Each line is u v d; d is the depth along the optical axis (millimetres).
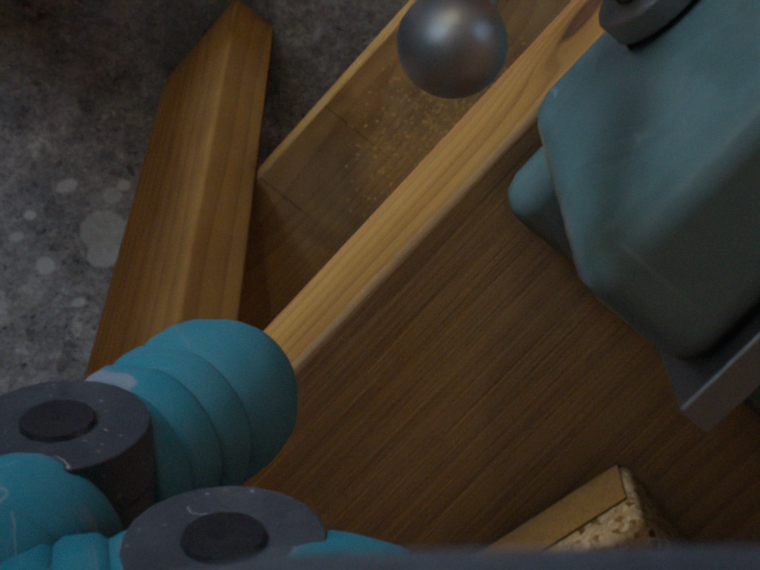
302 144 1143
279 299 1181
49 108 1457
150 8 1427
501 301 482
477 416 494
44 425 161
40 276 1508
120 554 143
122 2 1425
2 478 153
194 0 1424
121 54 1440
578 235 342
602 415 493
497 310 483
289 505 149
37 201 1485
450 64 306
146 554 143
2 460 156
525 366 488
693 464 498
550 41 486
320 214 1159
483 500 503
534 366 488
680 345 335
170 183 1151
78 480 155
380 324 485
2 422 163
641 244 328
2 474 153
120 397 166
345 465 500
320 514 505
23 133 1464
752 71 324
